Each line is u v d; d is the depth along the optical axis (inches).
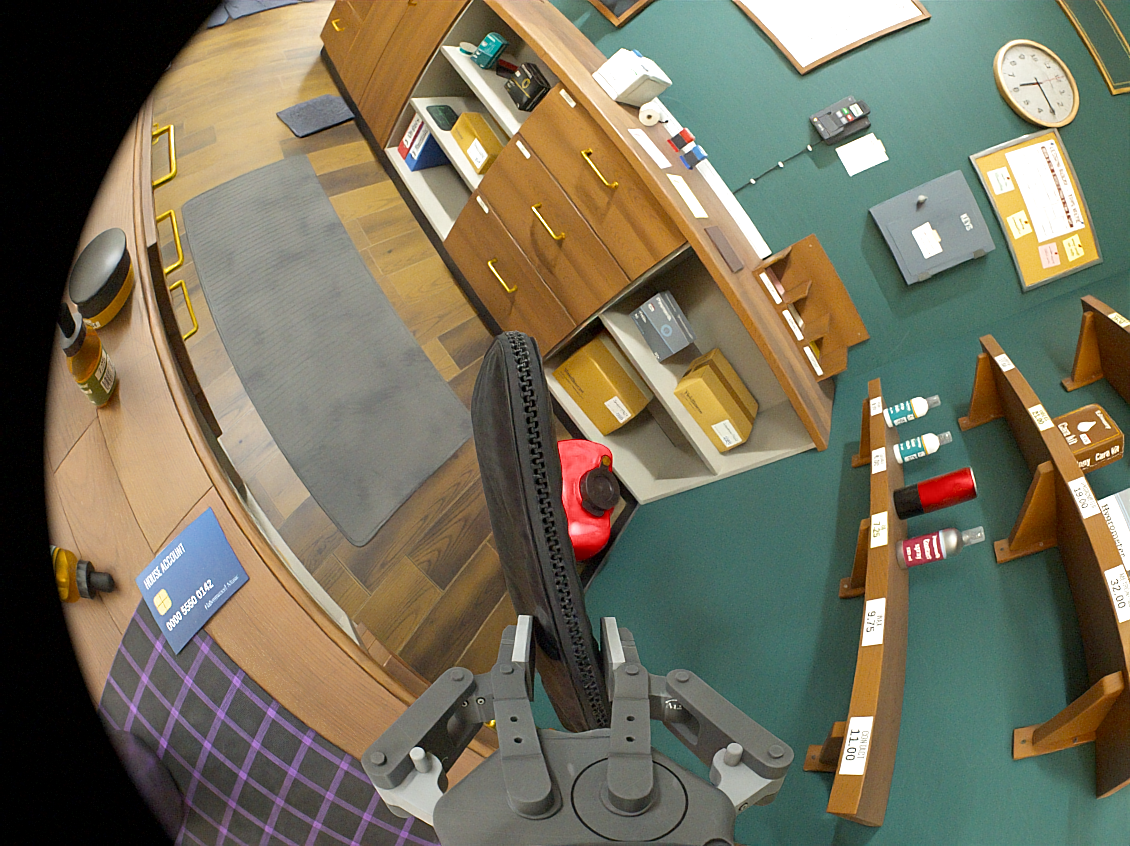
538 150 33.81
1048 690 12.17
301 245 30.10
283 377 28.13
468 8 22.17
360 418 35.90
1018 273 35.58
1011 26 15.88
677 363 54.59
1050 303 35.00
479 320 53.08
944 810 11.12
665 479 63.98
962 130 28.90
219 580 4.27
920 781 13.29
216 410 20.44
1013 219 32.16
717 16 29.14
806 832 14.22
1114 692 6.59
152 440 3.04
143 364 2.67
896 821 12.15
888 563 18.86
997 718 13.22
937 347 45.93
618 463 61.44
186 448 4.06
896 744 15.63
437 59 27.99
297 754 4.23
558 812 2.78
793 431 51.04
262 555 5.58
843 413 48.46
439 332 47.24
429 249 47.69
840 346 51.96
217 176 15.77
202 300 18.11
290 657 5.33
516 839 2.31
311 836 3.12
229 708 3.21
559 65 26.43
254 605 4.98
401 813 2.46
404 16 21.36
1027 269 34.80
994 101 24.40
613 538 58.42
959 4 17.27
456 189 48.25
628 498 65.60
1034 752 10.05
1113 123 16.23
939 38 22.07
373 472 35.99
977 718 14.04
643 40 33.41
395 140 37.63
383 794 2.37
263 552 5.61
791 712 21.81
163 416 3.40
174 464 3.66
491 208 39.94
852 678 21.31
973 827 9.38
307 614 6.20
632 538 56.06
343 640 6.73
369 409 37.06
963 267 39.27
